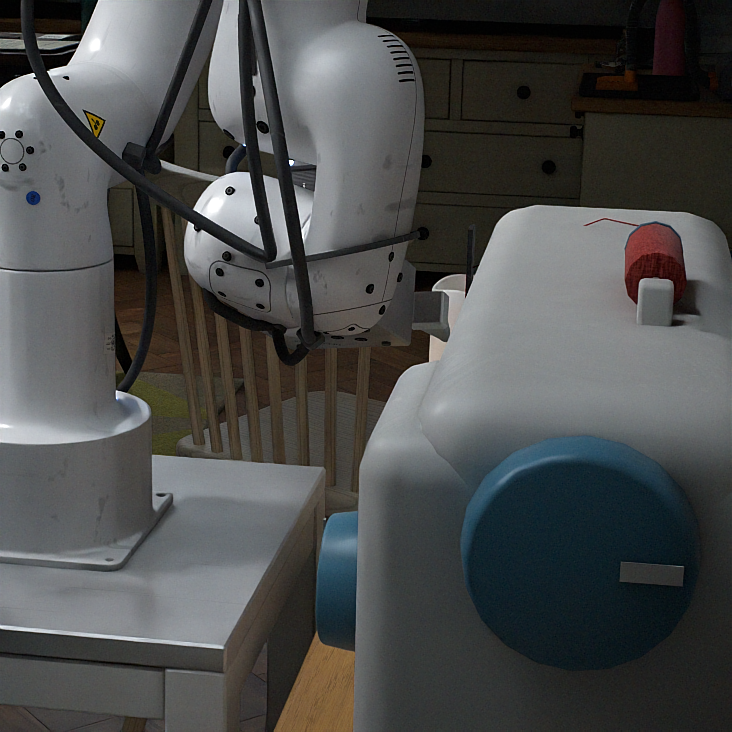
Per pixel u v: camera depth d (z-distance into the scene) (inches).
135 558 40.50
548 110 197.98
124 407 42.00
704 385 20.47
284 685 47.68
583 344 22.20
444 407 20.38
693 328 23.16
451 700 20.97
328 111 35.75
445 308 43.28
